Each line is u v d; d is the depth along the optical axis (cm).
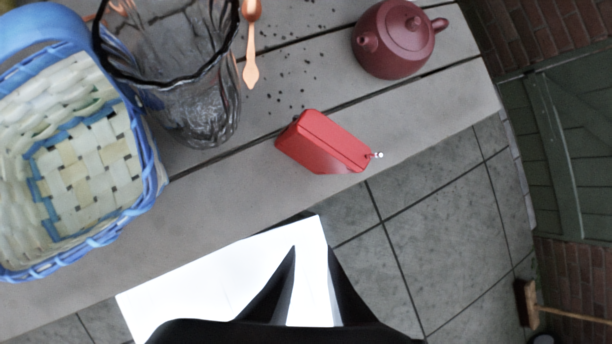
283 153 33.5
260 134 32.9
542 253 138.0
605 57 75.9
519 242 138.6
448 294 126.2
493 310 133.8
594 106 87.5
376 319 12.3
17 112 20.0
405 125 37.4
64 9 9.3
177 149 30.7
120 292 28.6
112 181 28.6
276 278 14.8
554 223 125.2
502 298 135.4
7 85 17.3
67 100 22.8
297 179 33.8
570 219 113.1
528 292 126.5
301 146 25.4
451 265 126.7
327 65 35.0
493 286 133.8
